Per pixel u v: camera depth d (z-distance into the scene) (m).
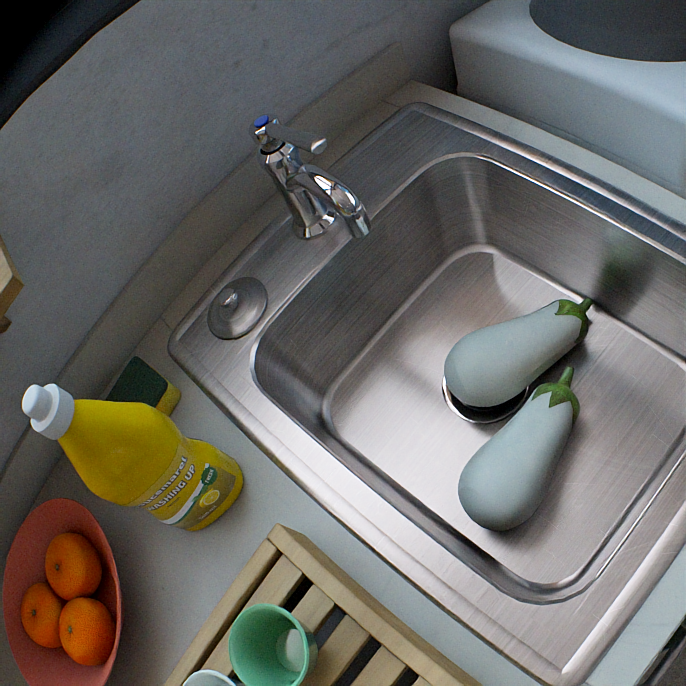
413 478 0.594
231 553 0.433
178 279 0.507
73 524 0.407
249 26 0.385
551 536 0.571
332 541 0.434
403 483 0.592
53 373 0.424
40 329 0.384
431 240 0.629
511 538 0.572
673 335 0.598
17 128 0.250
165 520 0.393
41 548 0.402
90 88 0.291
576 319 0.588
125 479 0.319
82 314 0.425
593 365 0.625
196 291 0.516
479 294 0.657
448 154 0.550
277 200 0.547
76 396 0.456
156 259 0.465
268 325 0.498
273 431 0.462
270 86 0.459
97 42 0.266
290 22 0.419
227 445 0.462
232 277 0.515
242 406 0.470
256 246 0.524
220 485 0.413
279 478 0.451
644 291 0.571
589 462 0.592
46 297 0.374
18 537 0.385
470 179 0.582
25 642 0.364
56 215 0.338
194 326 0.500
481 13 0.543
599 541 0.568
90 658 0.361
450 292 0.660
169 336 0.502
